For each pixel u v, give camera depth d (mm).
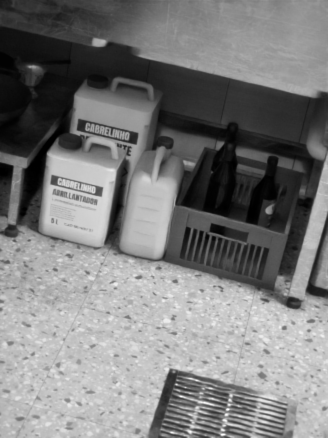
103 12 2367
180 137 3239
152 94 2899
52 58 3204
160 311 2541
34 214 2850
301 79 2347
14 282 2542
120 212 2944
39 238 2744
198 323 2523
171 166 2705
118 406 2197
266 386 2346
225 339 2483
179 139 3243
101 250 2745
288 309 2647
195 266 2734
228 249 2692
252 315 2595
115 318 2482
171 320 2515
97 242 2739
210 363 2388
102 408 2182
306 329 2580
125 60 3160
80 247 2740
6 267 2594
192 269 2739
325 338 2558
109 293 2572
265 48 2331
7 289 2510
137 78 3179
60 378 2246
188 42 2360
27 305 2466
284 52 2326
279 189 3234
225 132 3115
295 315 2628
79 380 2252
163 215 2672
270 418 2245
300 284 2614
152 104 2883
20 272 2585
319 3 2260
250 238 2663
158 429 2150
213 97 3158
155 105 2888
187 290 2645
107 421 2148
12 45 3210
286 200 3023
